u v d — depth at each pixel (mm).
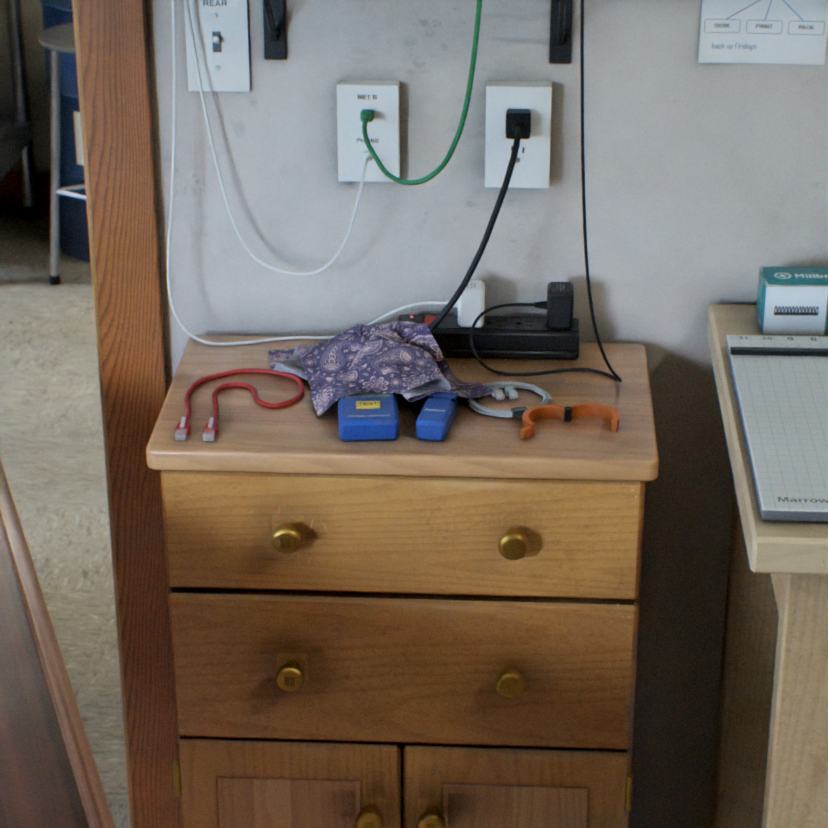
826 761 2076
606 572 2250
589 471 2198
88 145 2416
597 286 2472
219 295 2504
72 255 5143
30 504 3955
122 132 2407
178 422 2255
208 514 2247
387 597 2285
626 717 2325
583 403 2288
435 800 2386
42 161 5426
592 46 2352
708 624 2655
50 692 1837
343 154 2400
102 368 2599
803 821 2107
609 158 2405
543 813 2381
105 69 2377
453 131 2402
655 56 2352
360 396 2277
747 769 2630
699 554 2614
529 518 2228
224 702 2346
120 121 2402
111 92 2388
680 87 2366
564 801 2373
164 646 2694
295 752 2369
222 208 2457
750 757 2623
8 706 1820
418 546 2249
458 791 2375
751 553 1943
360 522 2241
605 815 2381
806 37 2333
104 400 2617
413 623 2290
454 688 2322
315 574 2271
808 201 2413
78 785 1704
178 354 2539
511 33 2351
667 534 2605
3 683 1854
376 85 2364
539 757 2354
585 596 2264
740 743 2615
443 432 2227
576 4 2333
